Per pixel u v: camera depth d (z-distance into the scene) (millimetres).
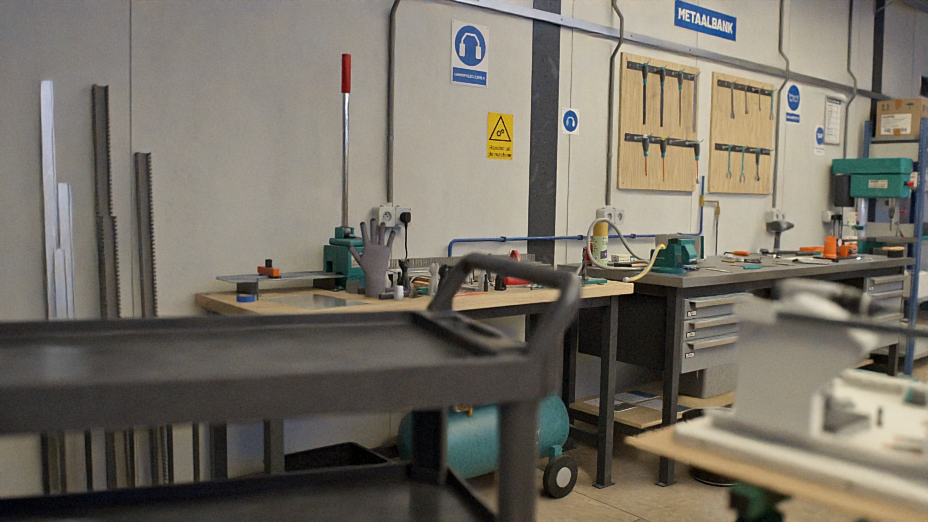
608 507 3014
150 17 2459
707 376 3790
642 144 3931
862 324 1017
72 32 2317
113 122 2415
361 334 1559
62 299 2299
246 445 2785
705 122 4398
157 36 2478
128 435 2465
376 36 2996
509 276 1491
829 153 5364
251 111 2702
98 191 2342
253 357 1318
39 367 1200
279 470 2272
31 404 983
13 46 2219
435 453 1698
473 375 1192
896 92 6007
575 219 3778
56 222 2293
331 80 2889
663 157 4018
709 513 2964
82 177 2370
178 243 2576
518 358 1217
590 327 3610
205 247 2636
